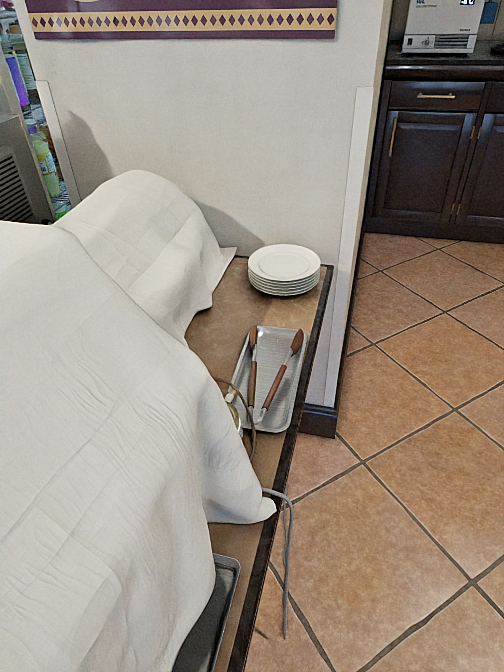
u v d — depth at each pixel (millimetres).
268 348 914
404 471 1509
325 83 950
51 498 298
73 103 1114
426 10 2132
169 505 400
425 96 2222
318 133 1014
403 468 1518
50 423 315
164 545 372
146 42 988
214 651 512
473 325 2096
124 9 956
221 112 1039
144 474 348
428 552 1301
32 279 335
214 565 540
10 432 292
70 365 341
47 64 1071
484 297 2265
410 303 2245
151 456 359
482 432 1625
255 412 785
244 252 1256
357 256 2339
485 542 1318
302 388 828
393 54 2297
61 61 1059
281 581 1253
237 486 547
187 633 486
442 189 2513
